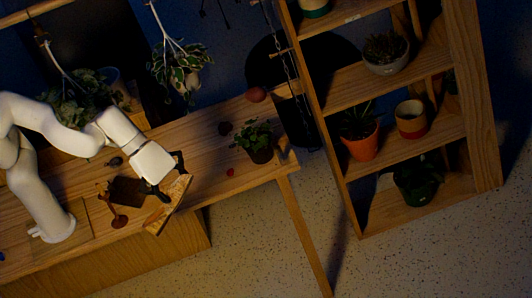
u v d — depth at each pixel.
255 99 3.307
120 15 4.191
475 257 3.564
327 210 3.914
